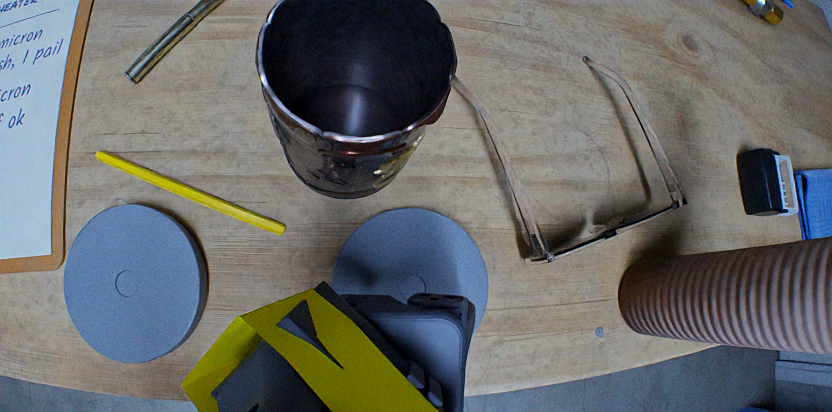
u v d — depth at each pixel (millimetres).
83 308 200
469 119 287
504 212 278
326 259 251
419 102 222
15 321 200
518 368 260
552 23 320
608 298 282
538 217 283
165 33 245
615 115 314
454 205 273
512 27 311
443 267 246
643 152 313
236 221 245
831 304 118
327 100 266
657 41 345
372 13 192
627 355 277
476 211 275
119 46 249
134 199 234
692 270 218
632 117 318
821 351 128
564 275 278
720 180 329
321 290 109
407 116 255
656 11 355
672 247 302
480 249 270
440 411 102
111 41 249
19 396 840
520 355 262
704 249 309
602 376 1189
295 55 203
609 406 1175
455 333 121
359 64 244
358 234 240
